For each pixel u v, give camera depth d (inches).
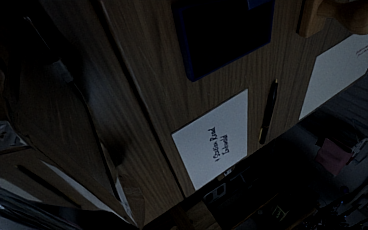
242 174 97.24
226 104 10.24
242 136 12.99
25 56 3.00
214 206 102.94
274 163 94.25
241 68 9.41
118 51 6.29
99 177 3.31
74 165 2.37
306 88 13.97
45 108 2.65
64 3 4.86
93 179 2.79
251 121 12.67
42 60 3.84
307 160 73.04
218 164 13.51
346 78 16.55
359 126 45.25
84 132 3.99
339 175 63.29
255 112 12.29
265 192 105.35
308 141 67.89
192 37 6.68
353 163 51.46
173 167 11.23
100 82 6.43
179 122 9.36
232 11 6.88
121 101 7.20
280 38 9.60
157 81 7.49
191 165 11.86
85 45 5.61
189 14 6.17
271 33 9.10
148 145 9.19
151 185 11.13
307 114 16.77
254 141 14.51
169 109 8.59
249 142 14.19
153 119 8.46
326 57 12.83
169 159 10.64
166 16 6.29
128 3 5.55
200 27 6.62
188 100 8.86
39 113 2.38
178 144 10.11
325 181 70.18
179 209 16.60
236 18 7.13
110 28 5.72
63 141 2.64
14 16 3.23
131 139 8.47
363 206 60.01
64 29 5.15
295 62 11.42
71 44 5.42
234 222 98.48
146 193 11.33
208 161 12.60
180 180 12.38
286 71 11.48
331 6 8.30
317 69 13.12
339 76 15.59
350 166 58.02
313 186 77.34
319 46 11.76
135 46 6.34
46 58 4.25
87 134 4.14
